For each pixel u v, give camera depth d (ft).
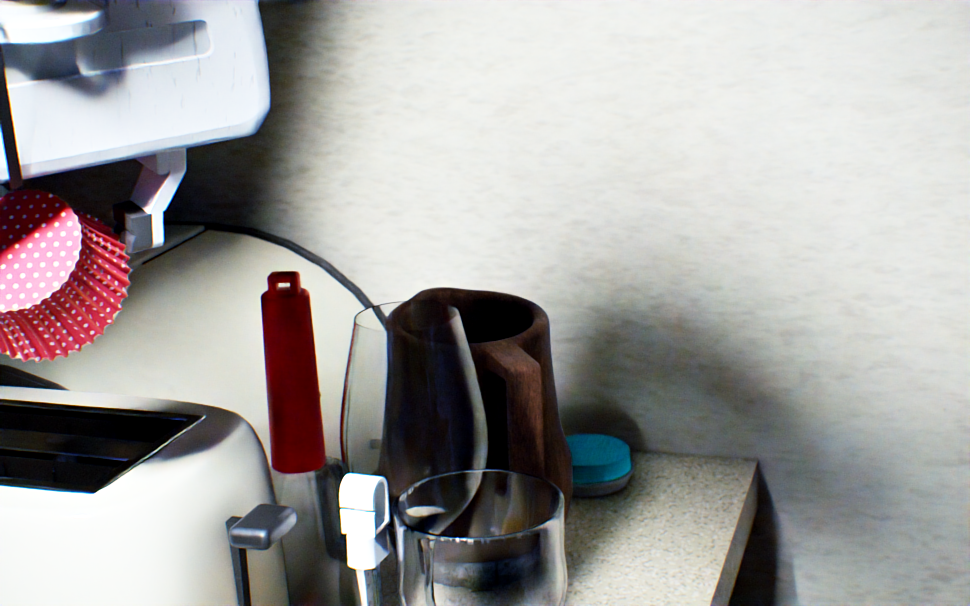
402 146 4.083
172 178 2.193
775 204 3.854
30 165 2.022
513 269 4.092
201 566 2.441
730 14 3.758
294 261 4.075
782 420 4.002
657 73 3.846
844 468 3.992
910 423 3.912
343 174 4.151
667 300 3.999
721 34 3.777
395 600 3.368
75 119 2.038
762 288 3.922
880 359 3.888
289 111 4.144
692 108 3.846
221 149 4.230
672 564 3.478
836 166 3.788
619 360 4.080
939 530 3.968
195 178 4.276
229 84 2.165
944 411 3.880
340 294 4.064
